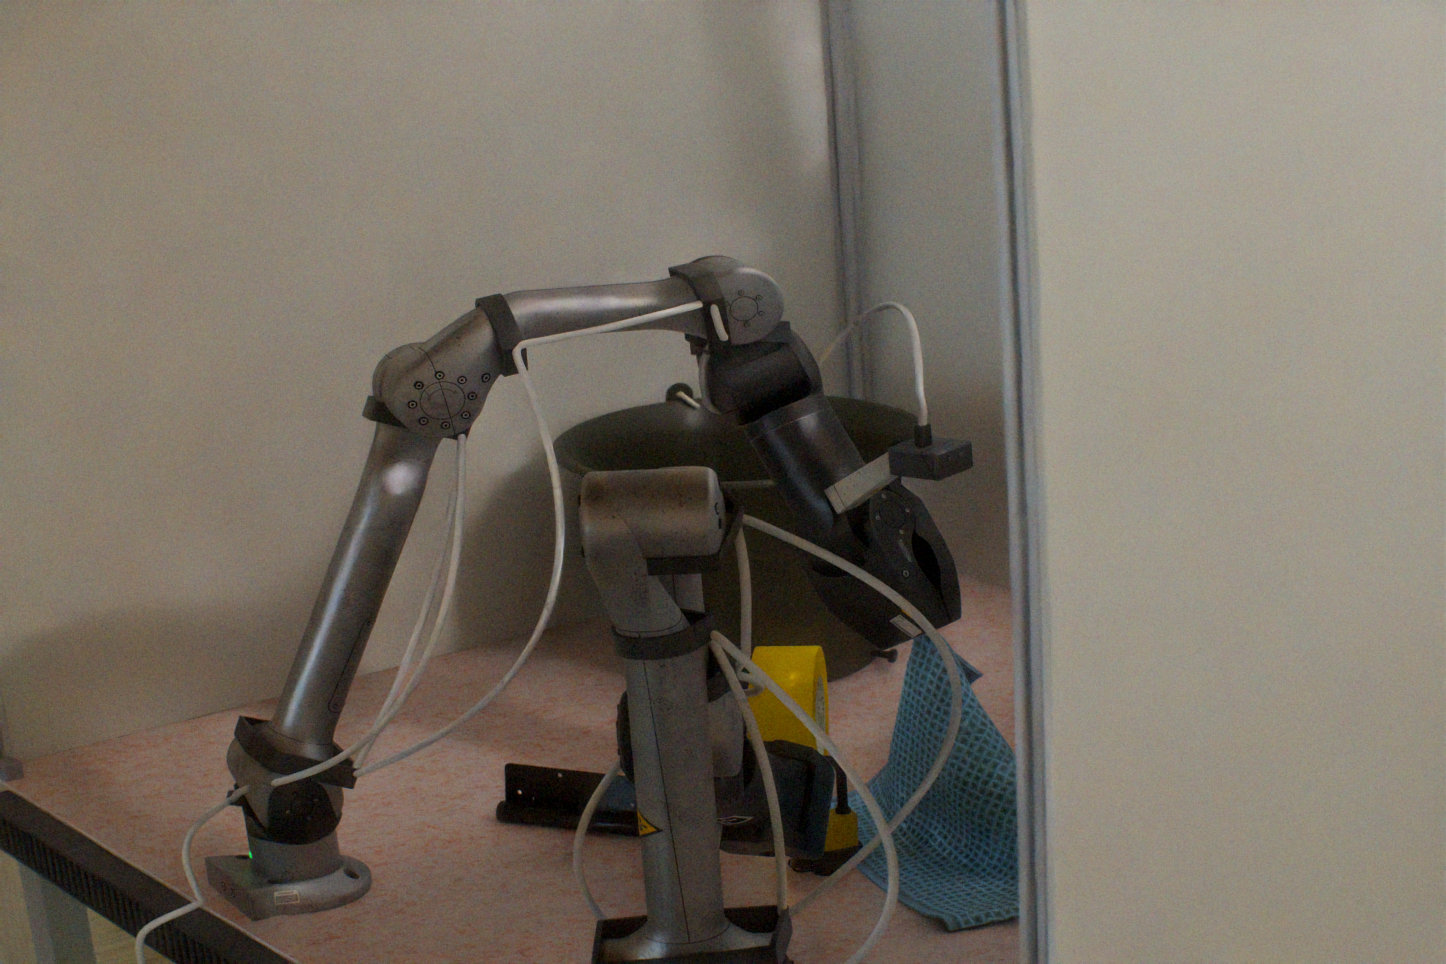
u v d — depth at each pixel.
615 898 2.204
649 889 1.799
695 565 1.697
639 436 2.768
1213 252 1.374
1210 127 1.354
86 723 2.573
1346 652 1.499
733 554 2.563
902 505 2.210
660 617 1.719
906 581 2.182
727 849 2.098
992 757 2.195
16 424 2.467
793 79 2.850
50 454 2.492
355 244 2.616
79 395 2.495
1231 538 1.427
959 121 2.765
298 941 2.151
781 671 2.341
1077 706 1.393
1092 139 1.313
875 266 2.919
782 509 2.546
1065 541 1.362
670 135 2.783
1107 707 1.405
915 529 2.208
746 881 2.224
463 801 2.411
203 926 2.190
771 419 2.204
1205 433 1.399
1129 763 1.424
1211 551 1.421
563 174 2.725
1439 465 1.508
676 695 1.737
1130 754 1.423
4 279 2.428
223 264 2.545
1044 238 1.310
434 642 2.084
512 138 2.684
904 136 2.832
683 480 1.694
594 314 2.161
